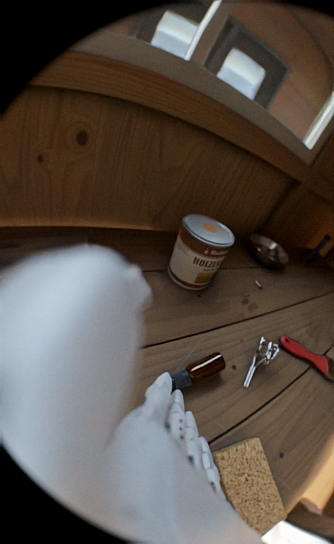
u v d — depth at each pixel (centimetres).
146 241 38.1
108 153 27.8
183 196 43.7
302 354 33.4
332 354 39.6
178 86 21.8
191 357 24.8
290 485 16.1
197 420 19.0
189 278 32.2
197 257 29.0
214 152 38.2
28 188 22.9
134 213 40.7
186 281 32.7
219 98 26.8
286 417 23.8
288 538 18.6
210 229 30.3
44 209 27.7
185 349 25.3
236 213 57.1
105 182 31.7
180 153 34.9
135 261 32.6
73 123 20.3
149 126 27.8
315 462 19.5
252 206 58.0
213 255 29.2
